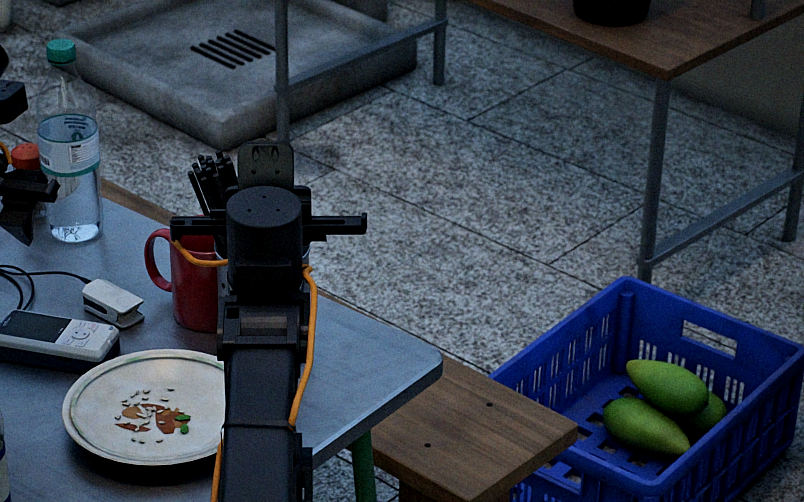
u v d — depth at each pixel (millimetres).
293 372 1515
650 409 2682
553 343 2678
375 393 1938
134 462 1794
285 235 1572
